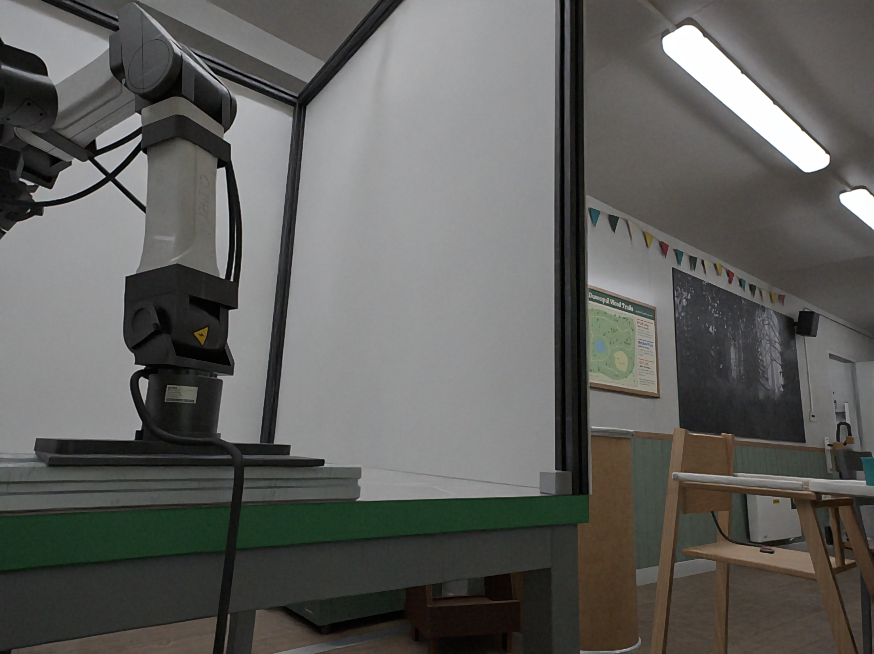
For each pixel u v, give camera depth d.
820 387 5.975
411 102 1.208
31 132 0.644
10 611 0.360
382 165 1.273
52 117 0.575
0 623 0.356
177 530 0.411
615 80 2.580
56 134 0.650
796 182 3.472
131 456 0.400
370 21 1.383
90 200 1.380
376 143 1.315
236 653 1.382
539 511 0.635
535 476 0.764
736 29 2.260
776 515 4.616
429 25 1.196
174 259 0.516
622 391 3.651
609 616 2.309
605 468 2.429
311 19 2.289
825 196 3.644
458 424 0.912
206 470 0.440
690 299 4.419
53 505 0.380
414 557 0.539
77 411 1.303
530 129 0.883
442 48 1.139
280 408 1.537
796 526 4.827
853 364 6.825
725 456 1.814
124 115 0.654
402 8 1.312
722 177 3.438
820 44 2.332
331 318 1.365
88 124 0.651
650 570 3.592
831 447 5.765
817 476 5.564
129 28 0.584
